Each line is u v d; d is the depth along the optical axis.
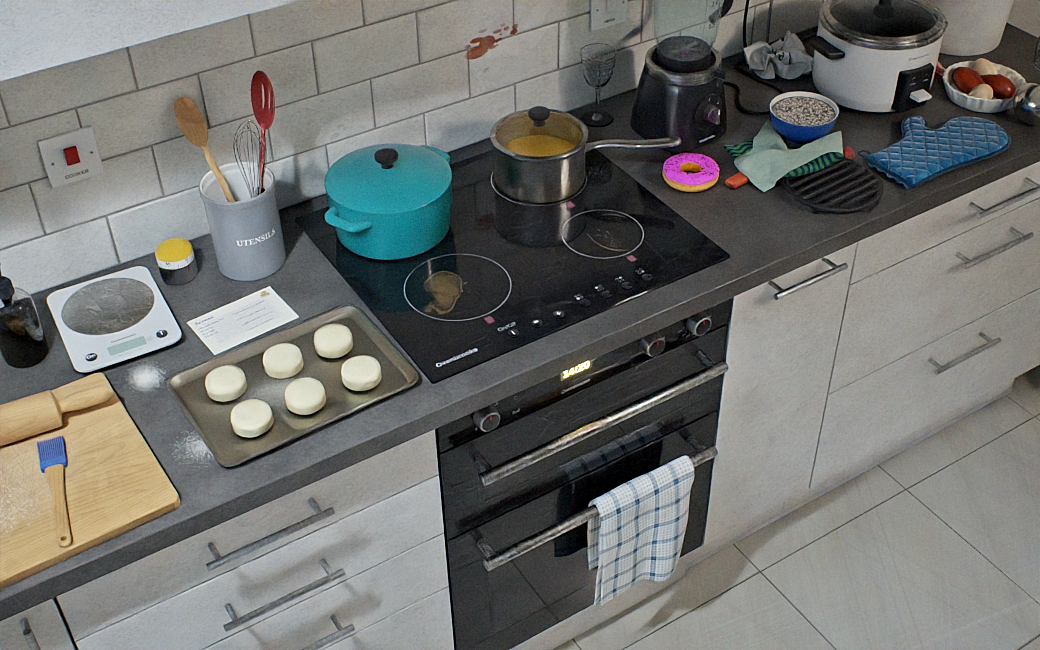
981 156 2.332
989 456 3.015
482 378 1.900
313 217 2.221
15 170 1.930
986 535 2.827
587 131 2.250
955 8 2.599
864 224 2.202
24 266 2.030
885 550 2.795
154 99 1.993
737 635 2.624
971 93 2.475
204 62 2.005
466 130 2.384
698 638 2.620
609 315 2.013
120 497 1.697
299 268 2.117
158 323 1.977
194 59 1.993
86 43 1.550
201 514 1.700
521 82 2.395
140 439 1.782
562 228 2.188
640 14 2.466
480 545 2.152
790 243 2.158
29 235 2.005
